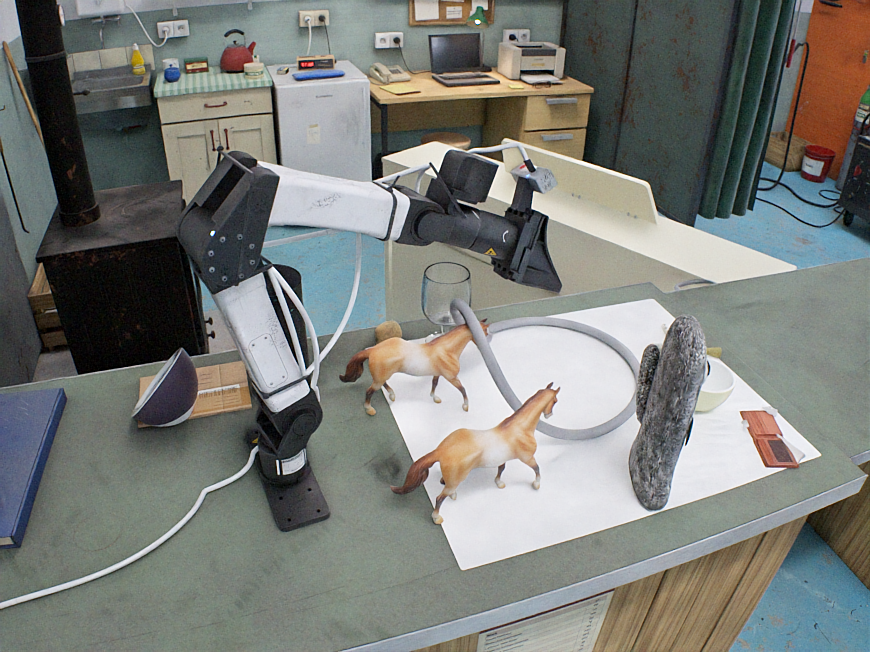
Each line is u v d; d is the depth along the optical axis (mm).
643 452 860
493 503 868
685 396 754
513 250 874
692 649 1165
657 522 841
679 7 3068
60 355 2689
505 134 4030
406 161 2285
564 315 1266
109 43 3365
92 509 834
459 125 4246
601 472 917
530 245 878
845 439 985
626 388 1079
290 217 693
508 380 1093
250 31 3587
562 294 1980
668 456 806
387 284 2589
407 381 1086
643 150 3595
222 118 3361
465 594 750
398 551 801
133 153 3731
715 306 1328
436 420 1006
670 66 3233
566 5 4045
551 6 4058
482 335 922
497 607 736
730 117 2975
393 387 1072
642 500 859
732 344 1211
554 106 3745
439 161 2291
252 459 873
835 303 1351
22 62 2886
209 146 3402
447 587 758
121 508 839
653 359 838
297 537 814
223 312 714
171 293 2069
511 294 2155
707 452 951
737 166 3128
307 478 887
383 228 771
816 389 1096
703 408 1008
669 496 878
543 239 889
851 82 4472
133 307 2050
